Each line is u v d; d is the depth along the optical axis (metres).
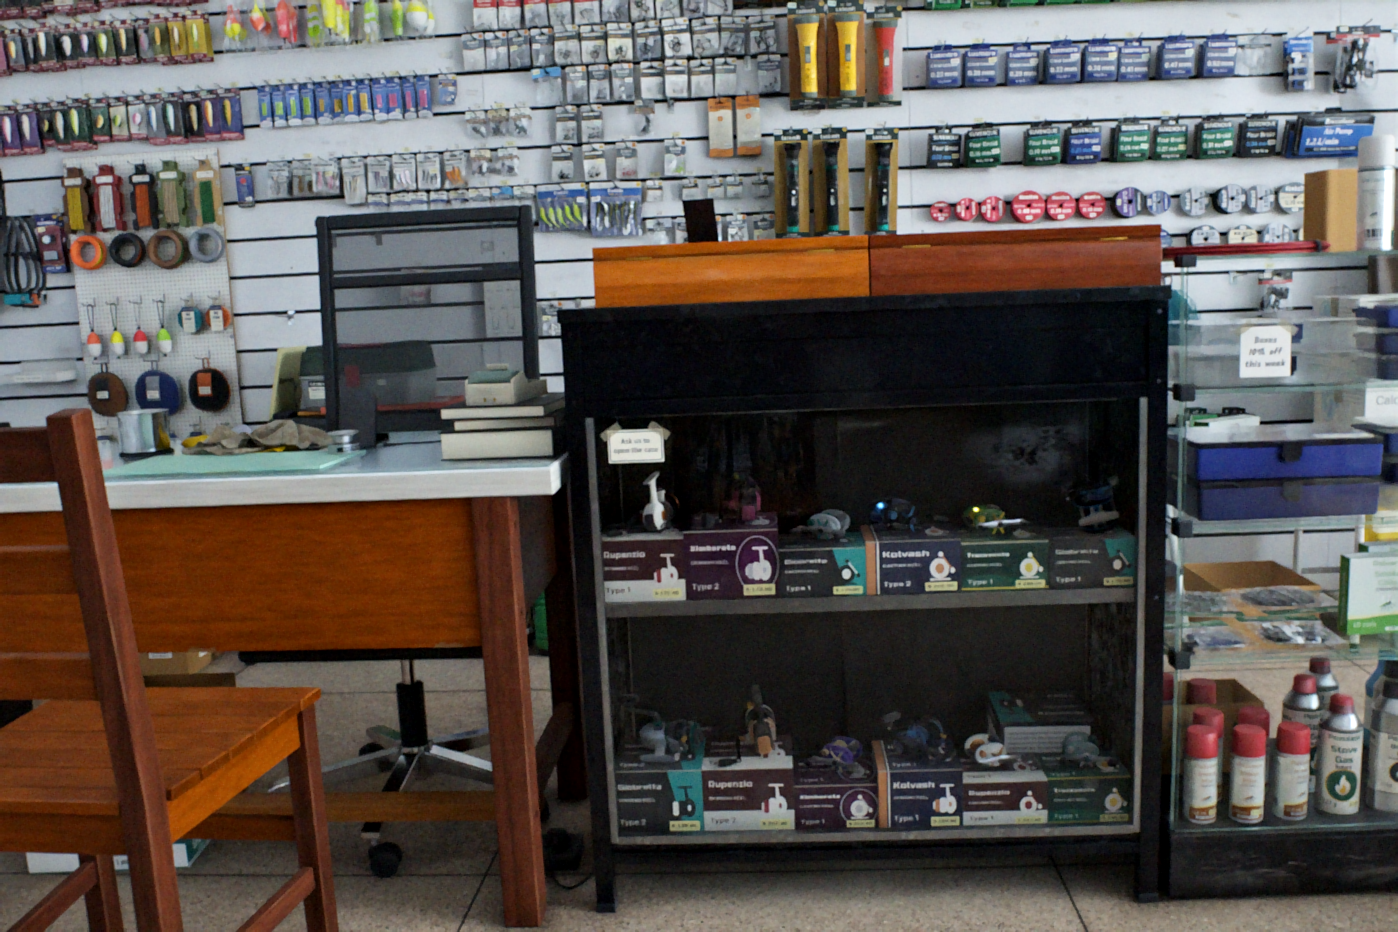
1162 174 3.346
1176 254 1.895
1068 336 1.775
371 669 3.316
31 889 2.087
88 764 1.486
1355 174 1.966
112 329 3.557
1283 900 1.878
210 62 3.440
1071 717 2.050
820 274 1.779
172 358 3.561
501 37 3.364
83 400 3.614
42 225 3.481
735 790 1.948
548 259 3.475
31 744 1.563
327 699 3.075
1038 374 1.786
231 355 3.549
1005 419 2.145
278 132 3.460
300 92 3.414
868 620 2.214
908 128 3.378
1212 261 3.375
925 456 2.162
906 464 2.166
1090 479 2.151
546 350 3.515
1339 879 1.870
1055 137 3.258
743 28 3.315
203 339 3.547
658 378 1.817
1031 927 1.845
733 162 3.405
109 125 3.472
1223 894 1.885
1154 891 1.895
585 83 3.366
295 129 3.456
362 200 3.445
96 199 3.448
